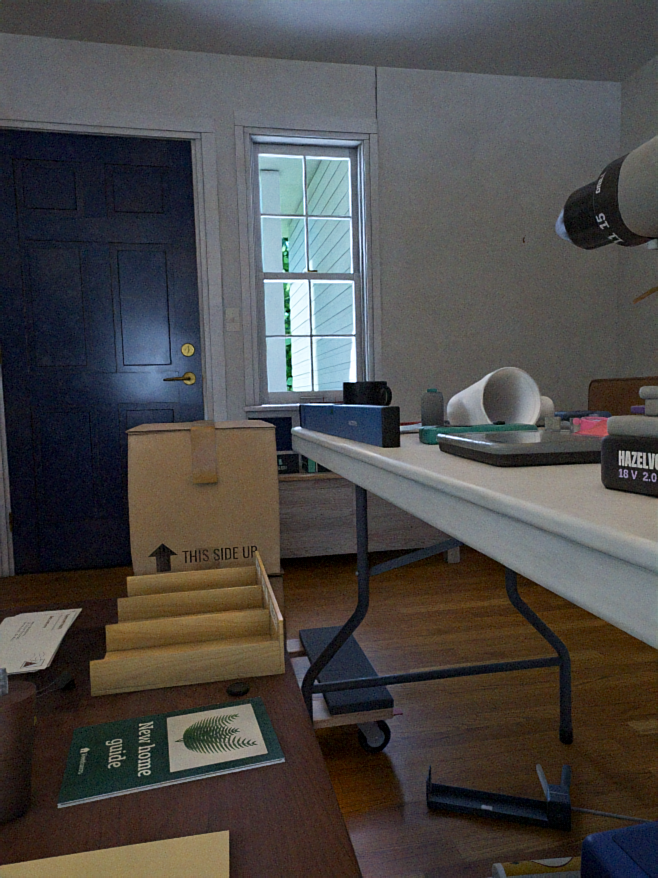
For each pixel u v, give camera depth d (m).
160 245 3.039
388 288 3.262
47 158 2.909
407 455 0.684
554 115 3.377
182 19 2.756
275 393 3.238
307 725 0.726
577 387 3.511
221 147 3.054
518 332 3.420
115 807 0.594
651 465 0.379
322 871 0.507
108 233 2.980
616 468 0.405
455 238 3.315
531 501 0.378
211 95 3.030
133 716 0.760
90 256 2.971
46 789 0.626
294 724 0.729
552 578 0.354
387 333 3.277
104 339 3.007
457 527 0.484
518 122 3.340
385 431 0.785
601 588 0.310
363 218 3.220
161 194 3.018
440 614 2.304
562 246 3.437
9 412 2.947
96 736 0.711
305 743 0.689
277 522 1.328
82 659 0.933
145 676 0.826
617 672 1.808
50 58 2.886
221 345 3.097
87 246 2.966
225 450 1.296
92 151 2.944
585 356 3.508
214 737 0.699
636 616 0.286
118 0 2.624
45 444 2.990
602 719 1.555
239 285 3.113
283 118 3.085
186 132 3.008
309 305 3.248
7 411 2.945
